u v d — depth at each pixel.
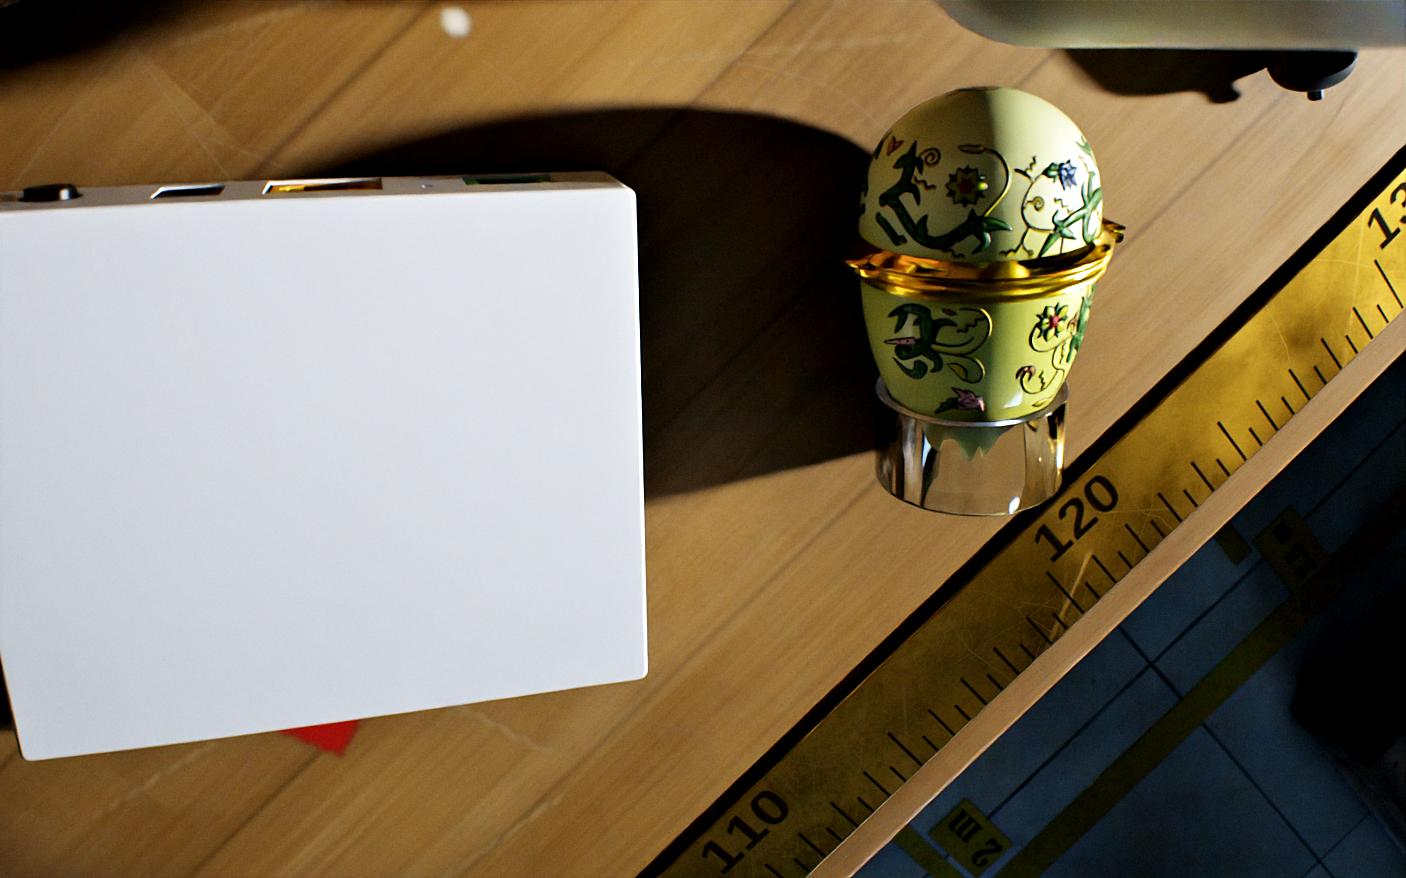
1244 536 1.411
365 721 0.244
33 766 0.229
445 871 0.259
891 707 0.273
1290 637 1.473
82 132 0.201
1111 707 1.434
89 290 0.182
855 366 0.249
